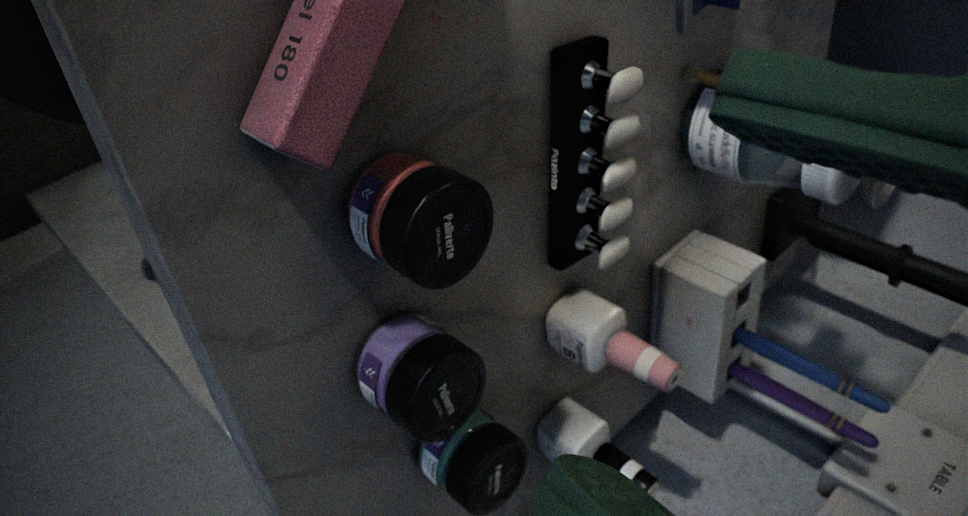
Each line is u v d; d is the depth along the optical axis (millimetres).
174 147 230
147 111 220
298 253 280
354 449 344
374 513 374
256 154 251
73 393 679
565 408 454
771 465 535
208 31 224
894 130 87
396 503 384
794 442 549
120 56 209
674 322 489
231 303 267
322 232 284
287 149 230
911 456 492
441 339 311
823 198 400
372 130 282
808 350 622
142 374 690
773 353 463
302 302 290
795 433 555
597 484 114
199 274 253
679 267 471
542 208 375
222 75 232
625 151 408
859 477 484
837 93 93
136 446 618
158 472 593
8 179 878
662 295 485
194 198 241
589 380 480
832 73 95
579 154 361
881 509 471
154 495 574
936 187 91
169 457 604
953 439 498
